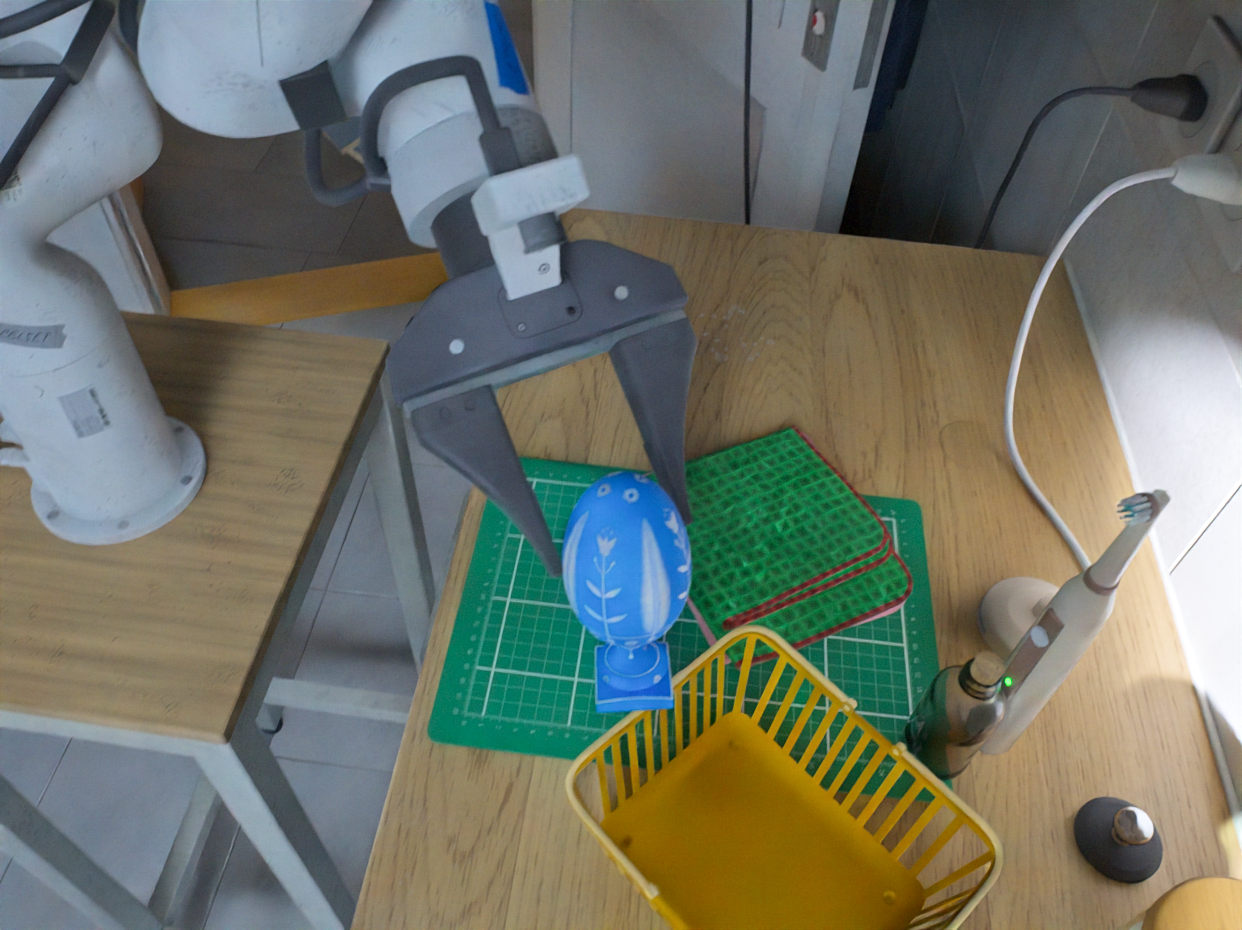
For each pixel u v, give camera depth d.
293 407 0.797
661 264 0.430
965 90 1.287
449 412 0.402
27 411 0.615
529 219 0.356
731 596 0.605
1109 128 0.819
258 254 2.224
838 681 0.584
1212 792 0.549
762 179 1.231
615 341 0.430
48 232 0.562
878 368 0.772
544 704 0.566
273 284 2.143
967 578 0.642
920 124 1.532
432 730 0.553
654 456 0.428
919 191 1.493
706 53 1.254
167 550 0.699
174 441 0.728
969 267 0.865
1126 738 0.570
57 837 0.915
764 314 0.810
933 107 1.457
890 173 1.731
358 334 2.059
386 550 1.697
